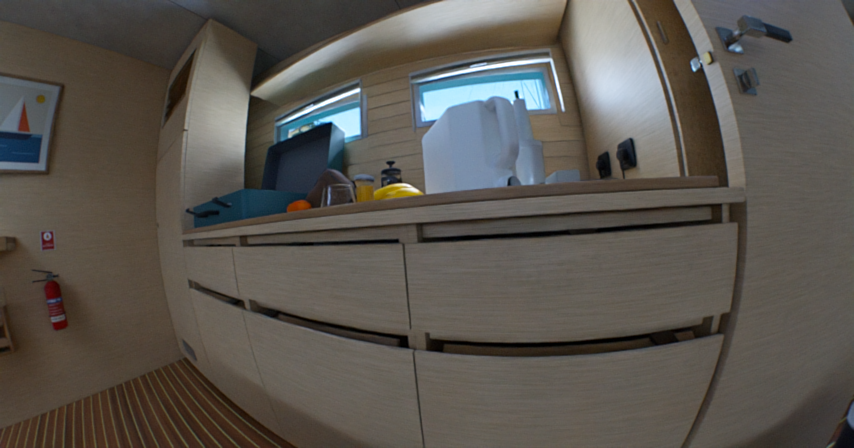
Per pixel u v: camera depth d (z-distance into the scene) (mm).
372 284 359
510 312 290
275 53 1120
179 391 661
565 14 633
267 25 876
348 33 748
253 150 1266
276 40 1011
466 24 736
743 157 147
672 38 253
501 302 294
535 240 276
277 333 463
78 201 458
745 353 141
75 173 431
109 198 625
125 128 672
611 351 264
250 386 562
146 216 842
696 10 139
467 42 850
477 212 288
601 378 245
